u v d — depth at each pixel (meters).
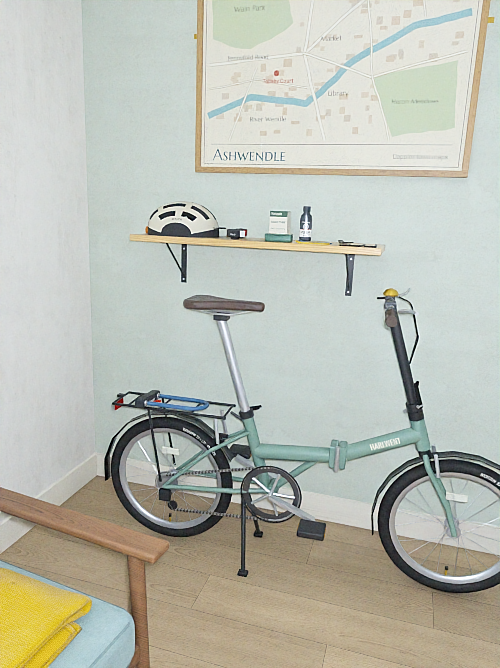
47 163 2.040
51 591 1.114
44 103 1.989
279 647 1.619
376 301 2.044
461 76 1.792
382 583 1.915
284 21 1.916
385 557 2.060
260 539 2.142
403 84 1.848
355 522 2.250
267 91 1.985
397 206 1.949
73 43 2.112
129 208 2.262
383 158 1.917
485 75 1.781
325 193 2.014
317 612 1.766
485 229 1.881
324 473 2.260
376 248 1.772
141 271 2.309
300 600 1.817
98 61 2.164
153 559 1.129
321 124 1.954
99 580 1.876
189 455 2.437
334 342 2.127
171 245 2.242
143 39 2.091
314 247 1.831
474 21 1.748
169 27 2.052
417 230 1.947
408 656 1.604
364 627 1.709
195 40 2.034
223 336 1.869
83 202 2.285
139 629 1.210
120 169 2.236
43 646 1.009
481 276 1.917
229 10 1.963
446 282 1.956
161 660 1.557
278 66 1.955
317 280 2.093
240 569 1.943
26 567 1.928
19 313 1.979
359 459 2.201
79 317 2.346
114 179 2.254
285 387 2.229
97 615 1.130
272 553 2.058
